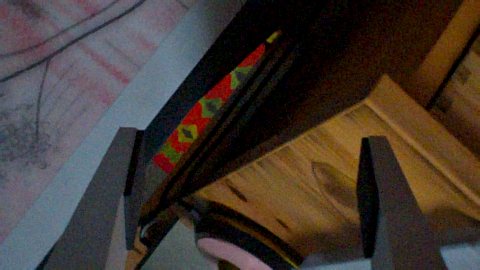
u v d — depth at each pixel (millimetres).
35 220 729
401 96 528
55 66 761
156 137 752
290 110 834
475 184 529
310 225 705
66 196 736
